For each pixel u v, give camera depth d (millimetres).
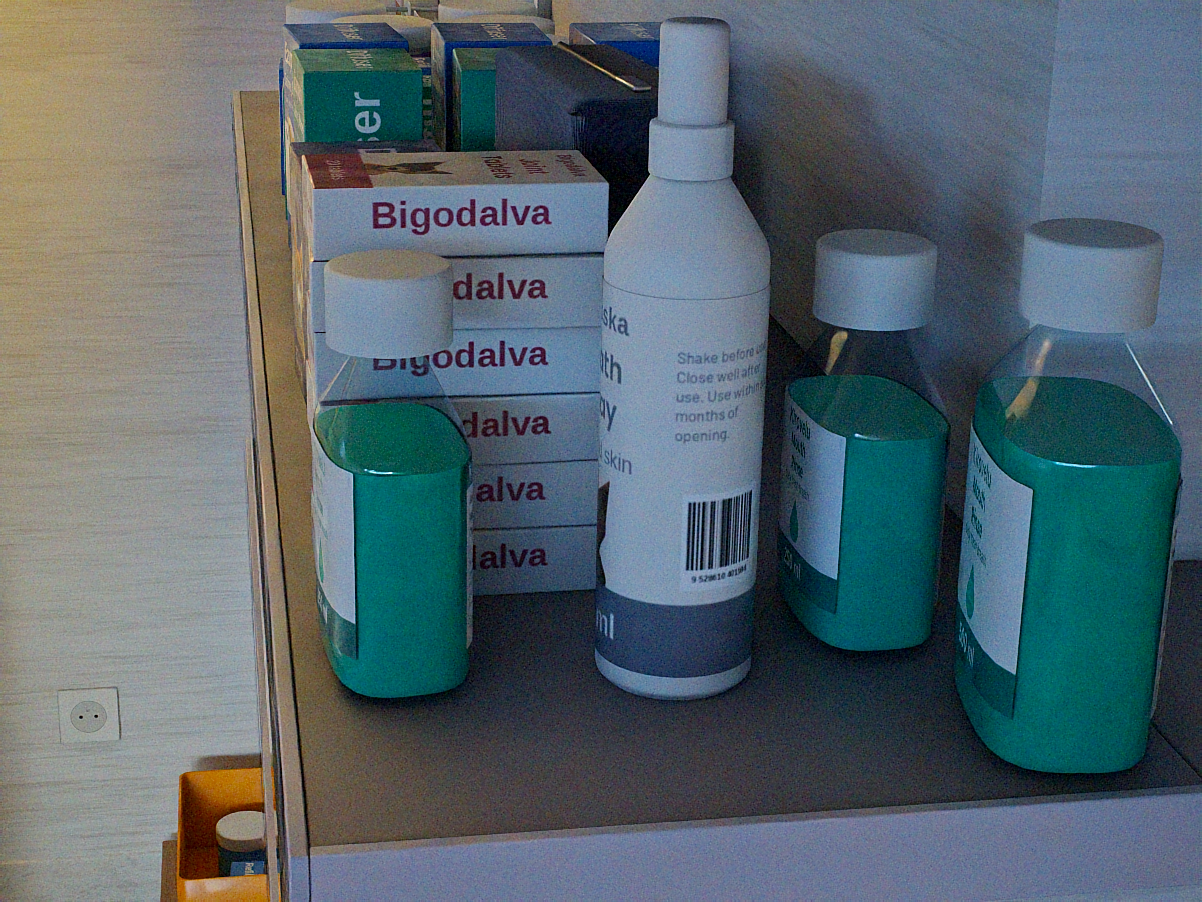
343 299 674
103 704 3017
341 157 779
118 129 2764
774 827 630
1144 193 785
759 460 697
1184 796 652
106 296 2834
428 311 676
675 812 637
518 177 752
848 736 687
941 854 644
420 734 681
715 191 664
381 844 613
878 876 642
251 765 3099
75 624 2979
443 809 635
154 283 2839
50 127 2748
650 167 670
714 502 684
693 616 696
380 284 668
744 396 678
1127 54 766
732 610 702
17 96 2728
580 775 658
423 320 676
